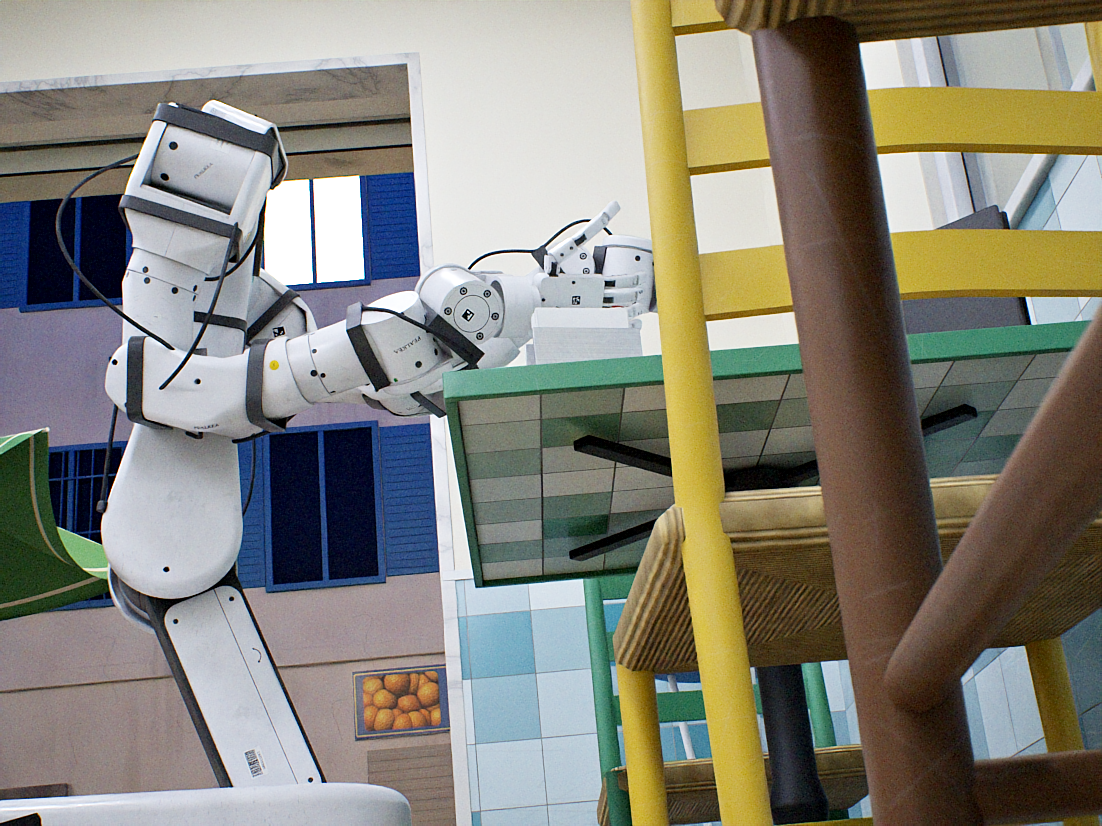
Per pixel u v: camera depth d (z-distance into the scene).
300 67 4.196
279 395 1.741
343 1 4.282
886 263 0.470
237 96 4.275
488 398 1.540
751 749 0.972
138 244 1.775
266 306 2.221
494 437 1.663
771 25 0.491
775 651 1.338
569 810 3.476
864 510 0.445
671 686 3.156
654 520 1.953
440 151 4.107
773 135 0.490
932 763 0.423
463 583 3.669
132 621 1.914
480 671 3.592
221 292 1.953
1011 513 0.275
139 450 1.800
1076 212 1.935
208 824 1.518
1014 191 2.110
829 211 0.470
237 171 1.790
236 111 2.053
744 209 4.049
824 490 0.459
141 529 1.765
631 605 1.228
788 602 1.183
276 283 2.226
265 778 1.743
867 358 0.456
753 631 1.261
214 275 1.952
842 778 2.117
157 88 4.207
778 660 1.374
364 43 4.231
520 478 1.792
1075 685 2.074
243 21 4.255
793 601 1.182
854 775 2.113
